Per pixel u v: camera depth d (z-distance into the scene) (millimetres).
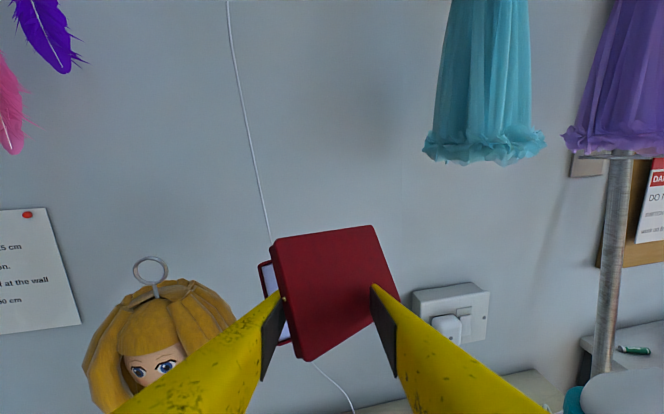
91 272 305
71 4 247
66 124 268
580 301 468
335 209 342
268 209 326
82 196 285
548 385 450
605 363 392
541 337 471
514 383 456
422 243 379
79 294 308
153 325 134
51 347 316
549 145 380
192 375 59
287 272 122
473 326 385
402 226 366
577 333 486
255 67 287
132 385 156
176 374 60
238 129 298
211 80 282
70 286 304
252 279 344
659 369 251
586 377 494
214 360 66
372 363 413
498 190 382
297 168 321
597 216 429
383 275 171
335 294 136
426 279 395
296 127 310
